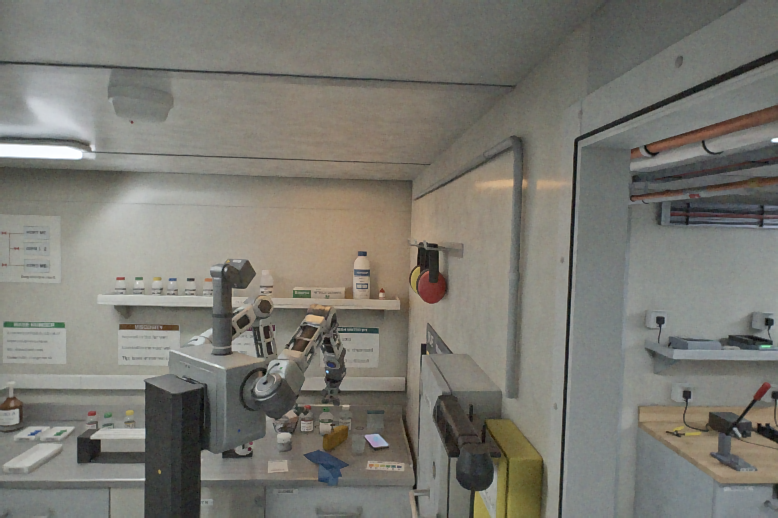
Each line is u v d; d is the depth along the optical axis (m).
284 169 2.154
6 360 2.399
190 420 1.449
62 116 1.221
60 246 2.392
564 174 0.643
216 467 1.984
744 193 1.560
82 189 2.389
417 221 2.239
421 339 2.012
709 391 2.642
